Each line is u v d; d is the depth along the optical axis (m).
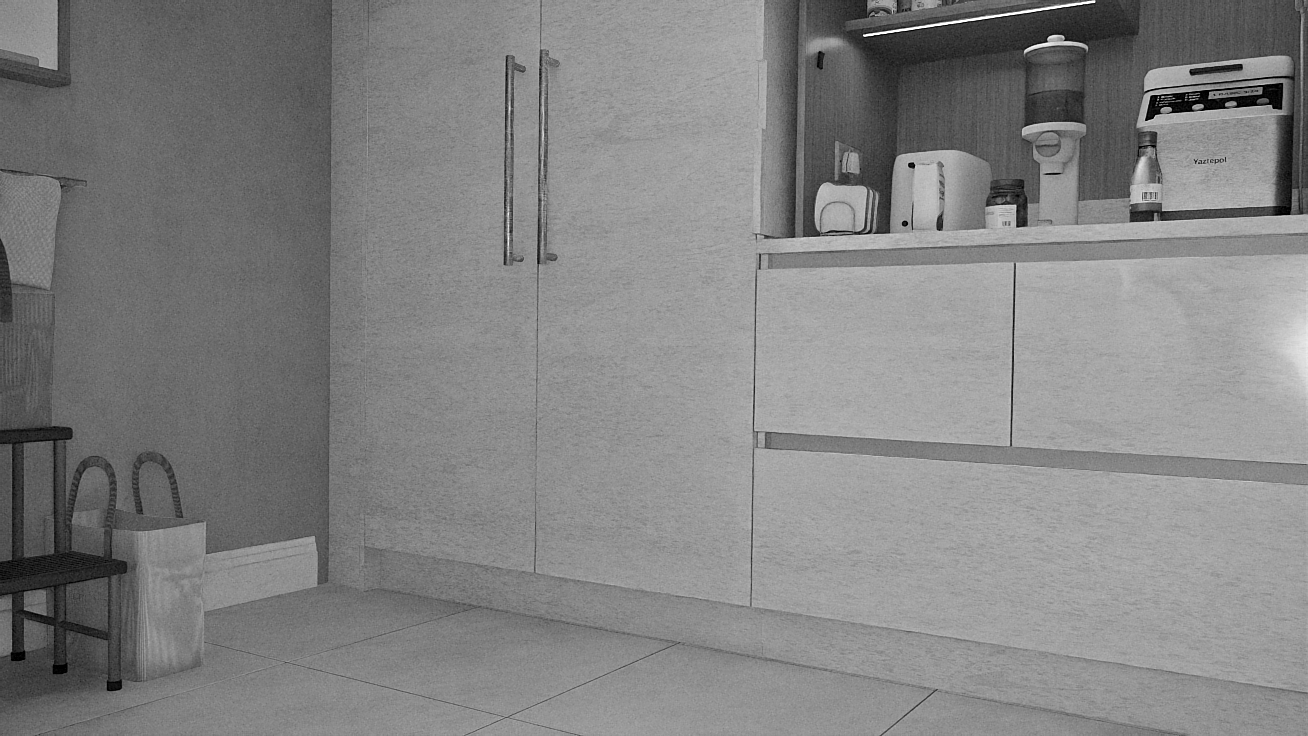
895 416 2.161
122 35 2.525
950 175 2.268
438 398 2.814
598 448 2.547
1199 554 1.875
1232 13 2.358
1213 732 1.921
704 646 2.471
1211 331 1.860
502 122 2.688
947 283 2.102
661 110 2.442
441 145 2.797
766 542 2.317
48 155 2.388
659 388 2.455
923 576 2.135
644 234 2.471
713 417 2.382
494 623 2.652
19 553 2.288
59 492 2.197
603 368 2.536
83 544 2.235
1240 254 1.877
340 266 3.034
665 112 2.437
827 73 2.387
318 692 2.111
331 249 3.053
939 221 2.171
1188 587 1.885
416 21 2.838
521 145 2.657
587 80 2.549
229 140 2.774
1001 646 2.116
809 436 2.312
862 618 2.204
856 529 2.208
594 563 2.557
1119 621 1.945
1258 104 1.968
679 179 2.419
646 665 2.320
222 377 2.774
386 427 2.916
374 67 2.922
